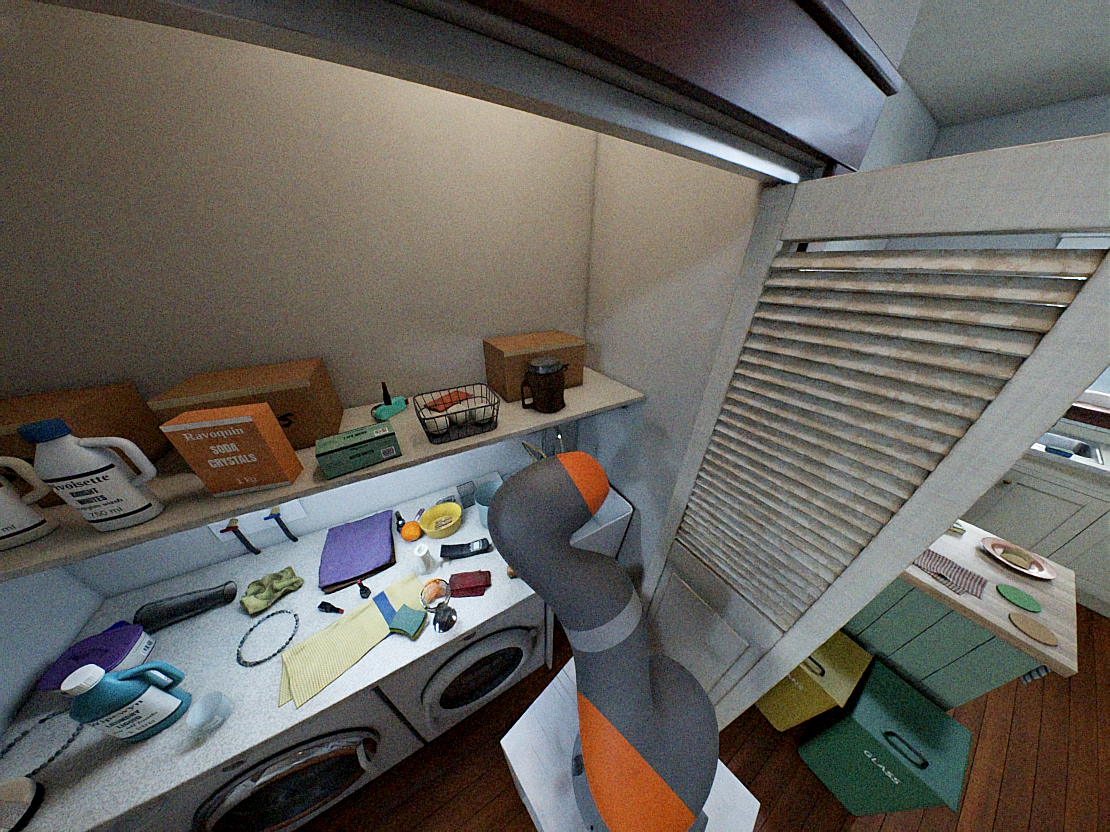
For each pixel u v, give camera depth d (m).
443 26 0.209
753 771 1.086
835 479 0.527
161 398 0.582
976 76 1.378
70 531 0.500
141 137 0.553
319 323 0.840
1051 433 1.746
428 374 1.069
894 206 0.383
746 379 0.632
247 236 0.692
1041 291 0.307
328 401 0.810
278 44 0.187
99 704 0.513
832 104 0.408
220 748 0.582
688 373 0.903
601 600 0.387
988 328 0.351
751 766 1.099
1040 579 0.890
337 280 0.818
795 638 0.656
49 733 0.581
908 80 1.457
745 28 0.291
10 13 0.427
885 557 0.482
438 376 1.092
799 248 0.557
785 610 0.677
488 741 1.175
